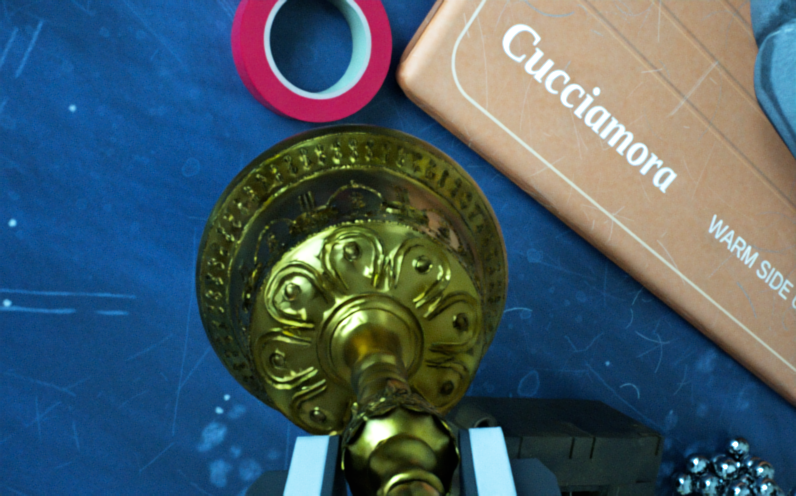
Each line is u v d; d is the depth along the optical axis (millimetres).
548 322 404
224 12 319
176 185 323
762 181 420
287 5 328
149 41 310
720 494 443
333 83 341
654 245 400
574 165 375
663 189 397
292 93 319
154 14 309
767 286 435
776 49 350
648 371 434
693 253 411
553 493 120
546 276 398
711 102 399
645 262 401
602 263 410
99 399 326
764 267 431
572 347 412
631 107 381
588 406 409
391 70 350
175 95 317
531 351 403
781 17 353
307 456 126
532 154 365
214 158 327
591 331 415
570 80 366
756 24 373
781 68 347
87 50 303
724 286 423
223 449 350
